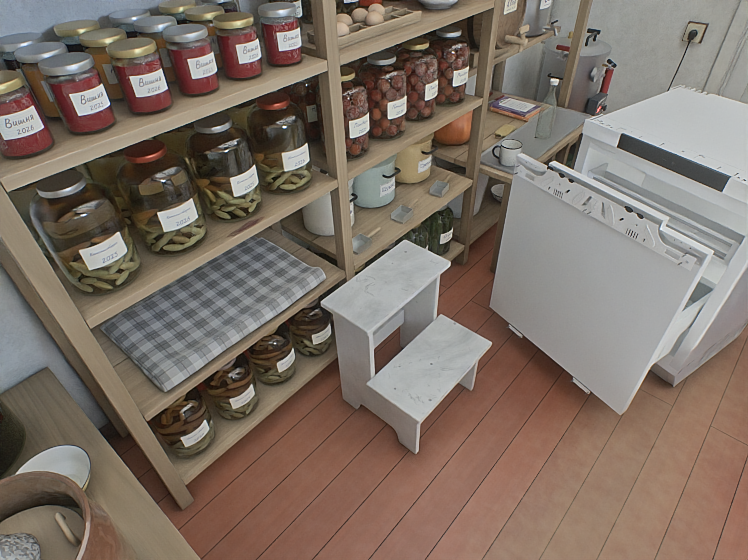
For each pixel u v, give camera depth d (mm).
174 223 1064
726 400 1721
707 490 1485
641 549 1366
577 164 1677
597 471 1539
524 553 1366
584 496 1481
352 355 1530
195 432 1413
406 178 1975
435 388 1490
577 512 1446
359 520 1445
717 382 1779
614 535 1395
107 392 1084
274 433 1669
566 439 1624
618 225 1264
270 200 1292
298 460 1593
